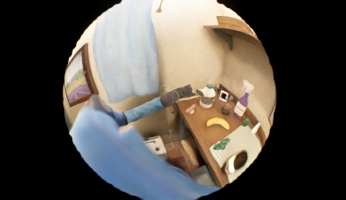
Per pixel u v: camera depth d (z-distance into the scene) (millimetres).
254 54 326
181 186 62
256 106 424
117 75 320
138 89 389
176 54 583
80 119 77
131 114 471
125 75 346
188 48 577
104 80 309
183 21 441
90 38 280
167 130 1052
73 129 53
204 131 500
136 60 322
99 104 169
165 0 289
